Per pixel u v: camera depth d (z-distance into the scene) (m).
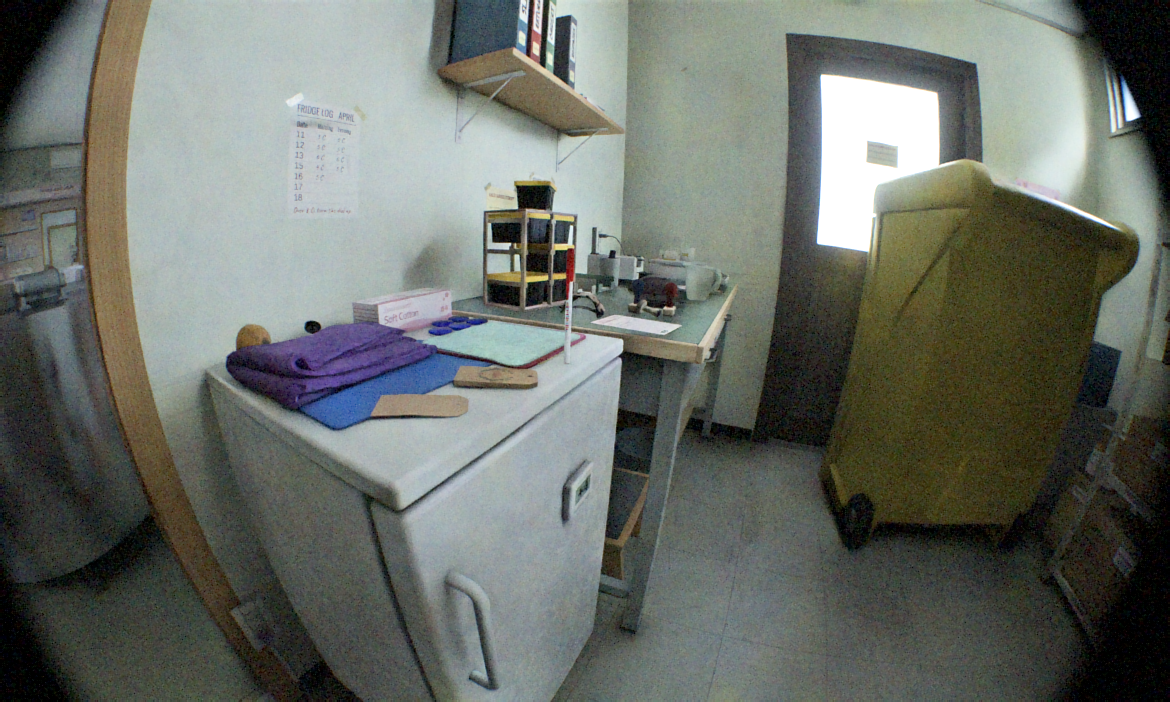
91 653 0.385
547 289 0.904
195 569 0.417
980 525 0.949
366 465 0.263
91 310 0.280
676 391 0.696
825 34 1.279
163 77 0.286
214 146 0.395
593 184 1.604
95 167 0.240
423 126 0.759
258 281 0.518
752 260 1.750
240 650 0.468
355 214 0.661
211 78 0.351
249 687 0.555
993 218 0.706
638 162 1.864
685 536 1.275
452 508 0.302
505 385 0.421
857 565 1.040
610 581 0.901
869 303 1.273
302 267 0.588
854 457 1.299
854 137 1.431
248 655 0.481
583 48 1.312
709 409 1.928
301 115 0.508
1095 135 0.680
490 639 0.308
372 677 0.463
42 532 0.411
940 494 0.938
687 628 0.900
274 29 0.404
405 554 0.265
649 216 1.914
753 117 1.565
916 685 0.564
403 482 0.252
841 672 0.679
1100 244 0.533
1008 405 0.806
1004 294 0.745
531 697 0.548
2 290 0.356
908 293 0.992
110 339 0.306
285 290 0.566
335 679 0.659
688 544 1.234
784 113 1.495
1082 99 0.663
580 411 0.522
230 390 0.373
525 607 0.463
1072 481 0.765
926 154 1.283
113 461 0.696
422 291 0.707
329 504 0.307
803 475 1.612
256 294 0.518
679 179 1.801
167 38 0.264
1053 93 0.763
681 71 1.639
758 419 1.901
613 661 0.809
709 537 1.263
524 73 0.757
